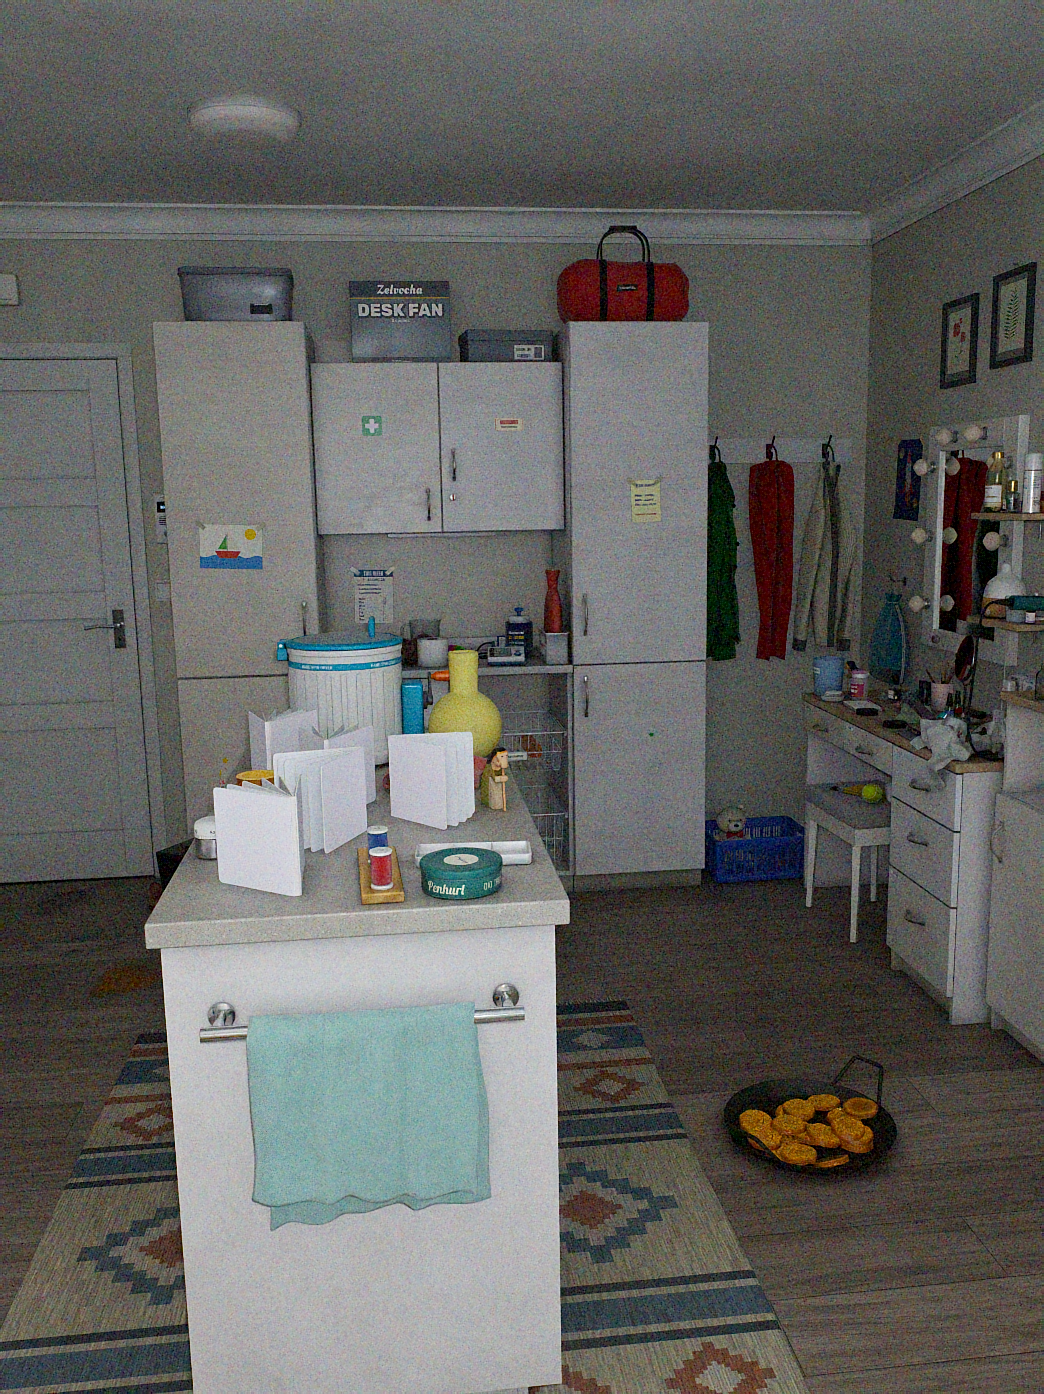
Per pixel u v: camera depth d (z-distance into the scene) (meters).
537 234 4.510
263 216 4.359
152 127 3.403
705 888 4.493
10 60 2.875
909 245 4.347
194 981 1.683
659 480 4.200
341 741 2.174
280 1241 1.765
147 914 4.316
